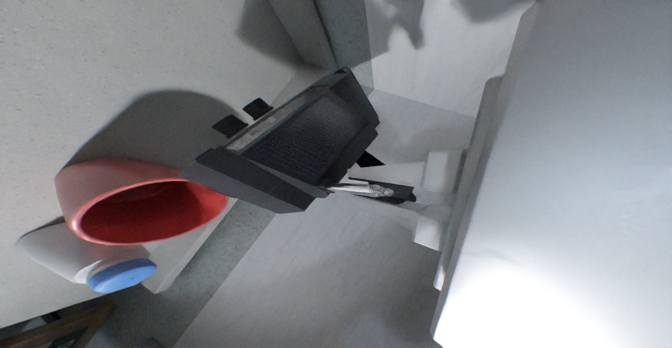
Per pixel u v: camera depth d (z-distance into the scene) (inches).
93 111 5.67
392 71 9.20
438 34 6.47
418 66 8.21
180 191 8.66
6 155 4.94
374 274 9.57
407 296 9.14
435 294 8.95
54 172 5.79
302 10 7.25
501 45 5.96
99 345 11.65
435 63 7.68
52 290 7.68
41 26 4.29
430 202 9.67
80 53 4.90
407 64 8.36
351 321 9.39
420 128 10.41
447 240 1.99
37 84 4.69
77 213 4.57
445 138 10.08
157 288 9.99
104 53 5.20
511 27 5.38
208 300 10.90
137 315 11.54
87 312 10.91
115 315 11.81
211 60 7.24
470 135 9.88
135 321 11.49
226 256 11.16
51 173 5.75
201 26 6.43
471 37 6.11
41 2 4.14
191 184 8.41
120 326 11.62
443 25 6.11
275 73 9.78
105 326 11.80
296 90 10.54
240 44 7.70
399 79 9.55
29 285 6.98
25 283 6.86
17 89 4.52
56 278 7.54
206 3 6.19
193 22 6.22
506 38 5.70
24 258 6.43
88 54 5.00
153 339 11.00
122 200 7.50
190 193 8.62
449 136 10.06
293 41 9.33
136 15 5.24
